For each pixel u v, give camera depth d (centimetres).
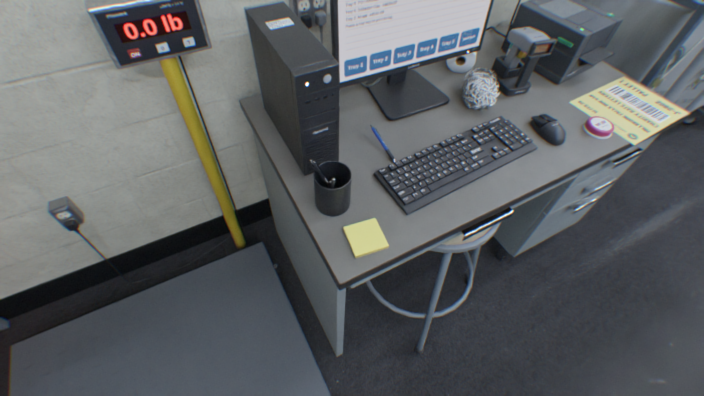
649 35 122.9
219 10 97.2
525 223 133.2
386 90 111.1
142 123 109.3
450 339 138.5
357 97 110.8
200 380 120.3
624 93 115.6
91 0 75.5
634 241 168.4
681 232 172.2
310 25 105.2
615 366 134.1
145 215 135.3
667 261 162.2
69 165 107.7
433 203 86.2
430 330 140.4
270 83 87.1
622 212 178.7
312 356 125.9
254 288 140.7
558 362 134.4
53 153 103.0
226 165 137.0
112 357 123.8
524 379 130.5
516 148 96.2
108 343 126.7
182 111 100.4
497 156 94.0
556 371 132.4
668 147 208.9
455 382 129.3
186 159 126.3
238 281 142.3
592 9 114.7
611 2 132.2
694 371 133.7
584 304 148.7
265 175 127.7
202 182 137.2
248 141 133.8
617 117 108.0
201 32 86.5
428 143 99.0
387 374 130.3
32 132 96.4
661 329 143.1
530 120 106.2
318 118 78.1
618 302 149.6
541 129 100.9
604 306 148.4
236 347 127.1
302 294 148.0
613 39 131.8
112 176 117.1
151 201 132.0
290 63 70.1
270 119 103.4
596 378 131.3
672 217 177.6
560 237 168.6
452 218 83.6
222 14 98.3
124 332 129.2
